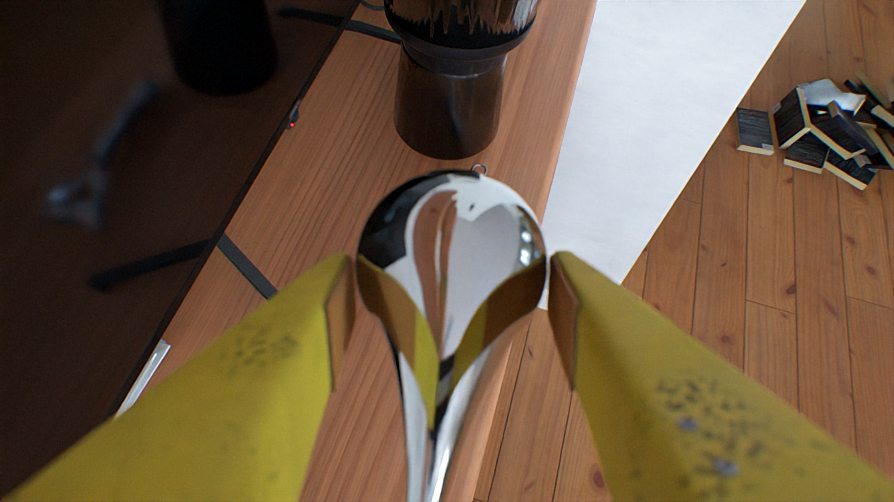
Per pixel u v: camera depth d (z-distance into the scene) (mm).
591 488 1437
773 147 2039
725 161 2020
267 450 86
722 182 1971
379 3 737
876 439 1557
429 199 141
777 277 1794
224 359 101
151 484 71
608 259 1442
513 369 1577
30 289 298
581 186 1269
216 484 72
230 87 432
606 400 103
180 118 382
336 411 475
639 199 1252
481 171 613
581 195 1291
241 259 488
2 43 245
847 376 1643
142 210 370
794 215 1922
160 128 365
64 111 287
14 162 267
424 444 133
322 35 571
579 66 713
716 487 70
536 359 1597
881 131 2094
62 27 272
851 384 1633
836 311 1748
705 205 1915
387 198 150
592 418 114
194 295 517
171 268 423
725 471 72
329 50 599
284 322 115
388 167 606
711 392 89
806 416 1574
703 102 1024
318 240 555
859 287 1798
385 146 620
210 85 405
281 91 518
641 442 85
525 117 657
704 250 1824
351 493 445
